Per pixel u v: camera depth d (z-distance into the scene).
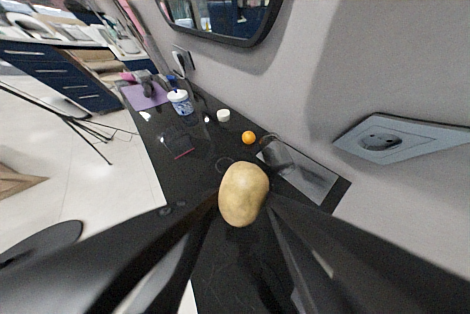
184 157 0.366
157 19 0.694
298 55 0.240
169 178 0.321
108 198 1.092
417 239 0.289
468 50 0.152
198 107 0.562
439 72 0.163
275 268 0.204
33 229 1.002
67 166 1.345
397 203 0.267
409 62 0.169
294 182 0.295
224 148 0.382
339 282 0.220
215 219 0.251
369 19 0.173
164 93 0.668
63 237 0.920
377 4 0.167
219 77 0.505
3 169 1.246
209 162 0.349
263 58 0.299
